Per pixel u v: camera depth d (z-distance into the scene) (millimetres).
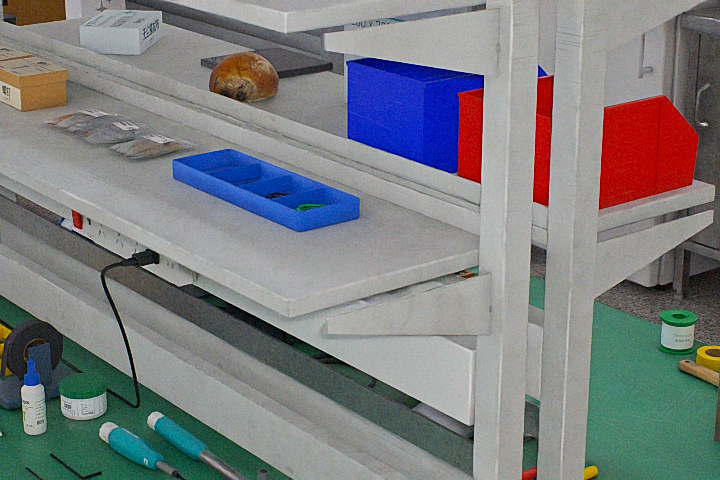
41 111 2239
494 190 1644
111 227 1802
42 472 2151
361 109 1994
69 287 2541
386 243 1702
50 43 2603
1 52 2365
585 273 1739
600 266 1779
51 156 2020
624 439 2253
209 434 2265
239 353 2316
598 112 1685
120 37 2584
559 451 1796
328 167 1923
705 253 4827
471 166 1848
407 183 1928
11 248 2881
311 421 2199
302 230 1735
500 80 1603
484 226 1668
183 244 1697
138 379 2384
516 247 1661
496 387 1704
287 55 2535
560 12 1658
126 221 1773
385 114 1957
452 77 1914
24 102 2234
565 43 1661
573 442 1801
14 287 2678
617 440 2250
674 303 4928
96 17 2660
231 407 2181
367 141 1997
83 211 1850
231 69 2282
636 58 4704
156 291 2273
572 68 1660
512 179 1631
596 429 2283
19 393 2349
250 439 2158
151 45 2659
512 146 1619
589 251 1734
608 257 1784
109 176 1937
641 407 2355
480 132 1824
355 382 1923
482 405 1729
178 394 2294
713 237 4797
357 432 2115
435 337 1764
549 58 5080
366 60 2013
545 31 5070
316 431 2046
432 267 1650
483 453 1744
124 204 1830
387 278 1615
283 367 2044
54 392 2369
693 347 2565
